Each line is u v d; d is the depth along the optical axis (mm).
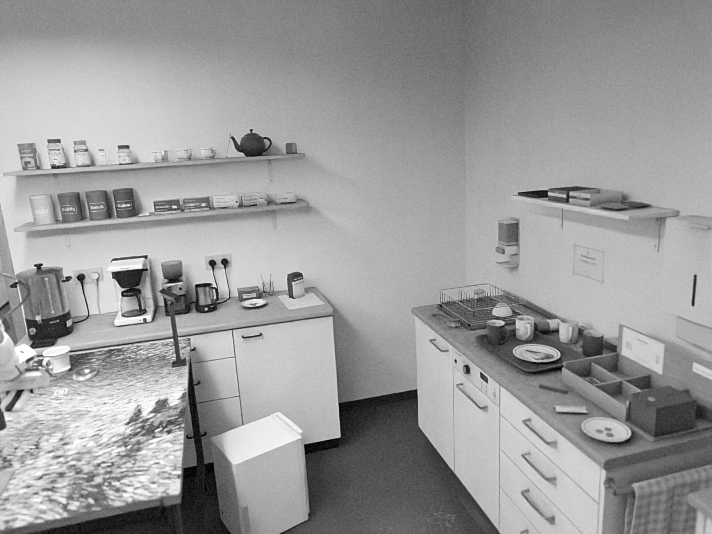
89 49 2869
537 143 2768
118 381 2296
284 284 3415
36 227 2780
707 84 1809
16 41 2777
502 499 2317
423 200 3544
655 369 1973
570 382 2058
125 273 2853
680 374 1867
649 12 2004
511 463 2204
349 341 3613
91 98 2919
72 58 2857
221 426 2990
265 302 3127
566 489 1849
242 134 3162
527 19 2732
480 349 2462
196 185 3153
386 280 3592
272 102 3169
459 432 2684
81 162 2840
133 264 2865
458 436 2702
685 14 1860
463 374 2556
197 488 2614
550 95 2622
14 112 2839
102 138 2973
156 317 3025
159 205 2991
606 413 1866
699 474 1662
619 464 1629
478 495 2550
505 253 3026
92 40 2864
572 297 2632
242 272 3329
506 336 2586
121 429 1904
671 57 1934
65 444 1828
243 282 3343
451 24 3352
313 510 2740
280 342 2980
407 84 3357
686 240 1814
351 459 3152
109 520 1470
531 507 2089
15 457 1766
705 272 1757
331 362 3085
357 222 3457
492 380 2279
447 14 3333
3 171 2881
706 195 1859
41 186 2943
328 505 2771
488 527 2557
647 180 2102
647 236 2133
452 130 3497
